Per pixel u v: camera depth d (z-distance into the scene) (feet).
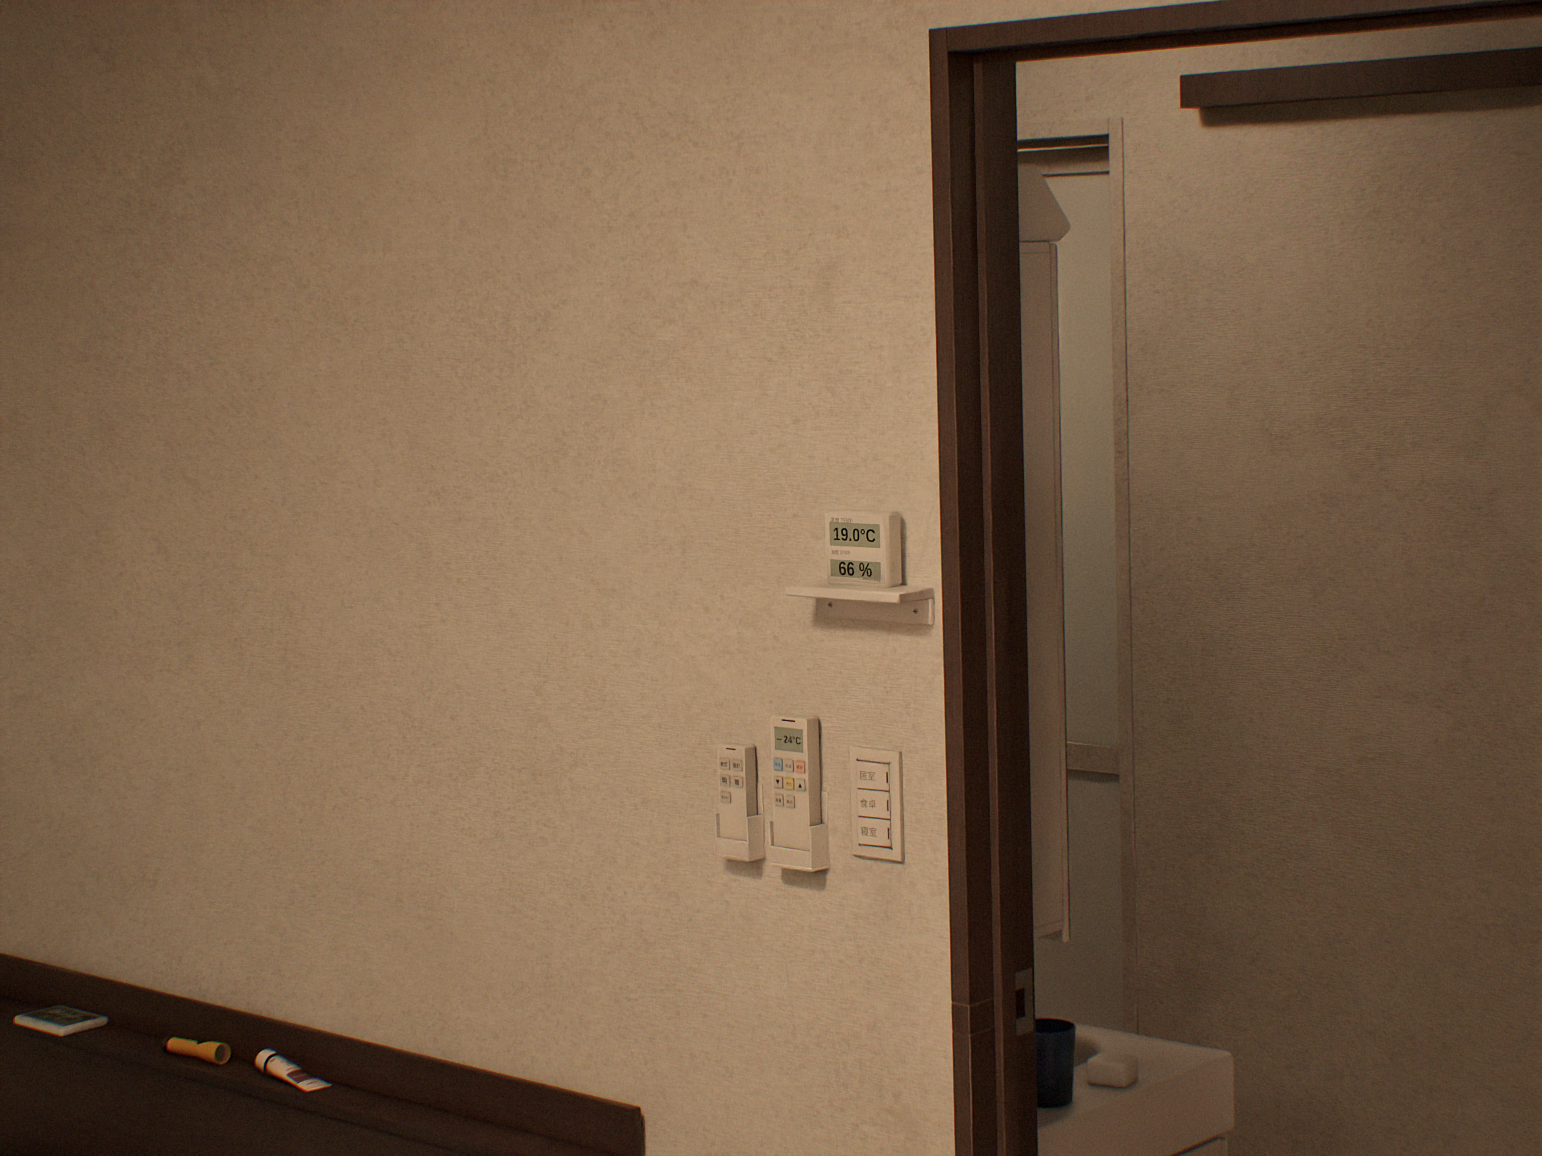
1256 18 8.993
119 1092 13.256
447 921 12.035
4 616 14.024
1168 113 16.298
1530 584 15.083
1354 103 15.502
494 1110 11.831
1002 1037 10.251
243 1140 12.654
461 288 11.601
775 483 10.566
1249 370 16.104
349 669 12.305
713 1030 11.052
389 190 11.836
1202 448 16.362
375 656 12.182
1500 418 15.106
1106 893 17.446
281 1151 12.478
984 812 10.169
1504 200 14.972
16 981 14.120
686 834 11.048
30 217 13.555
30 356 13.665
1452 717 15.464
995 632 10.107
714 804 10.932
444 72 11.545
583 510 11.254
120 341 13.175
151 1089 13.084
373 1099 12.237
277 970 12.843
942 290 9.927
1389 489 15.586
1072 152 17.050
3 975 14.193
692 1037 11.132
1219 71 16.047
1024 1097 10.422
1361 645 15.795
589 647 11.306
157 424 13.048
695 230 10.712
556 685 11.453
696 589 10.887
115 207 13.102
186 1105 12.914
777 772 10.580
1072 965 17.671
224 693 12.907
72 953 13.912
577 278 11.153
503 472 11.540
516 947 11.762
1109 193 16.939
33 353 13.646
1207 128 16.135
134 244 13.033
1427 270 15.307
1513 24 14.843
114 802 13.557
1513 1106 15.444
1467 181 15.102
